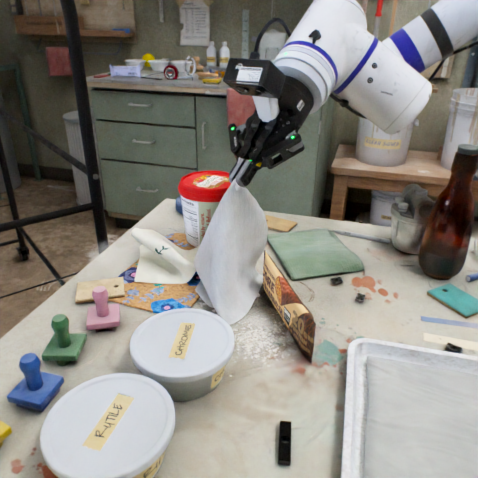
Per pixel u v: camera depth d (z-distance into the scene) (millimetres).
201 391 488
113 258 771
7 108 3279
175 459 426
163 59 2640
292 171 2151
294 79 634
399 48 777
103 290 578
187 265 691
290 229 873
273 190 2223
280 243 806
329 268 732
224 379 520
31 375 466
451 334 597
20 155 3433
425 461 412
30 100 3192
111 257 774
